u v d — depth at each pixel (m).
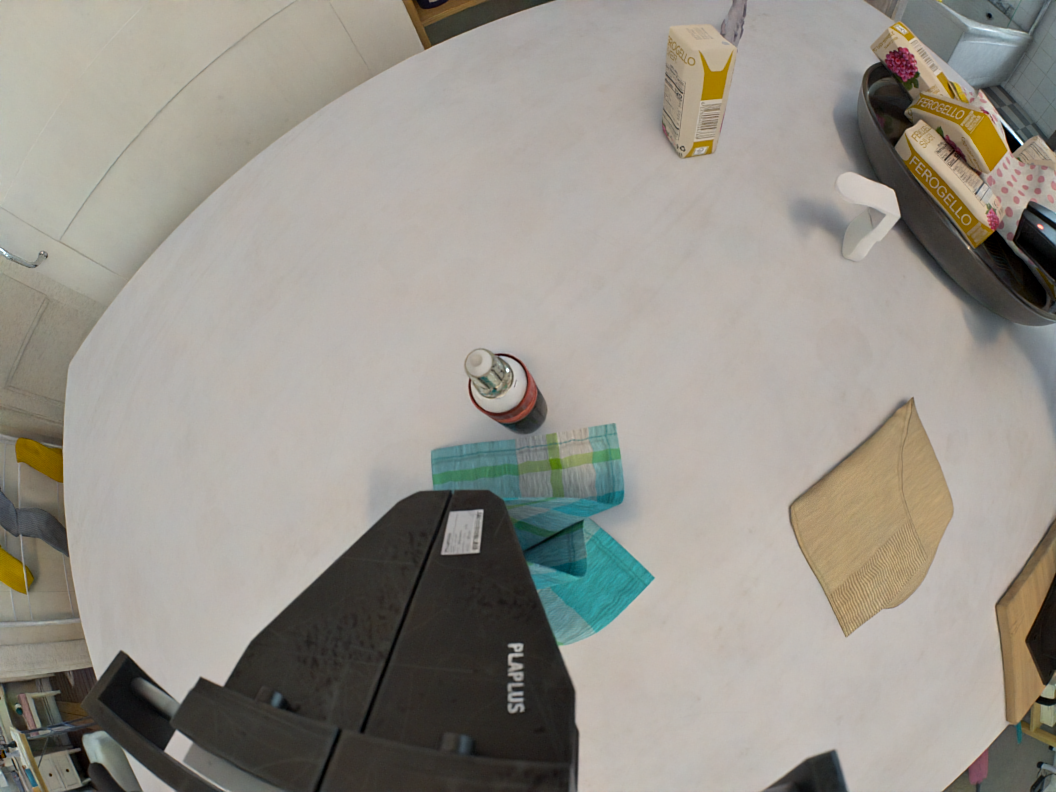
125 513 0.316
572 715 0.050
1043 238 0.103
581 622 0.206
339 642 0.065
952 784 0.400
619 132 0.294
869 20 0.290
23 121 0.169
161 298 0.385
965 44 0.626
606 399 0.242
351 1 0.348
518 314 0.268
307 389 0.290
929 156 0.164
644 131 0.290
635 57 0.319
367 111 0.375
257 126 0.448
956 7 0.794
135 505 0.313
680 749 0.177
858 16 0.295
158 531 0.296
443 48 0.386
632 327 0.250
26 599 0.433
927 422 0.190
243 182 0.399
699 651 0.193
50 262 0.356
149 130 0.339
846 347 0.216
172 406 0.328
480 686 0.057
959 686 0.128
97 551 0.319
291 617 0.071
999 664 0.118
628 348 0.247
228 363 0.319
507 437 0.249
